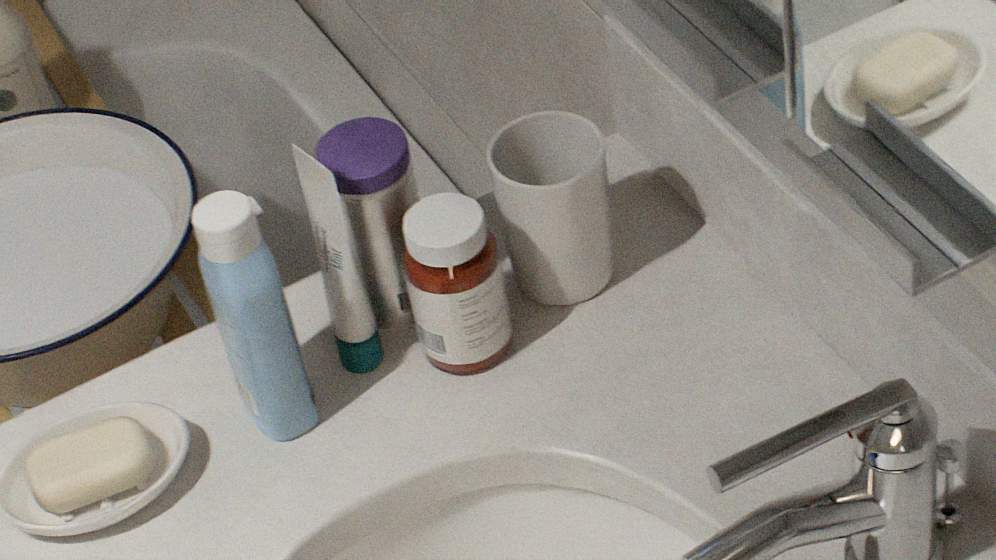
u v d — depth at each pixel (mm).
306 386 1224
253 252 1151
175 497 1209
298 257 2155
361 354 1264
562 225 1259
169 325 1734
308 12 2092
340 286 1225
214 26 2072
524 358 1282
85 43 2060
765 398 1255
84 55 2048
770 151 952
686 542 1237
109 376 1279
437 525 1260
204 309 1747
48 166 1783
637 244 1351
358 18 1943
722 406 1251
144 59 2059
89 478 1179
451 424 1245
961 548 1171
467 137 1814
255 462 1227
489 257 1230
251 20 2077
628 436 1236
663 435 1236
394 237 1248
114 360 1666
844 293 1229
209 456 1231
